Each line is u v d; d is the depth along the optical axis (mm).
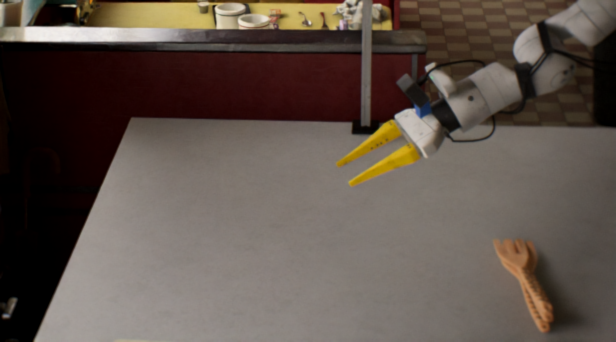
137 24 4506
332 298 2562
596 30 2279
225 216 2874
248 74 3450
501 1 7079
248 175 3053
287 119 3479
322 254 2716
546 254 2698
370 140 2360
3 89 3138
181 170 3083
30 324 3426
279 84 3452
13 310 2767
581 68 6198
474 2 7073
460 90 2302
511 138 3206
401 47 3393
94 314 2526
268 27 4236
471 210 2876
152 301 2565
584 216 2841
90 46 3456
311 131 3266
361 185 2995
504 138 3207
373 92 3439
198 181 3030
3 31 3534
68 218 3613
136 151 3181
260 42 3423
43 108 3522
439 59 6337
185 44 3435
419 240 2761
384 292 2578
